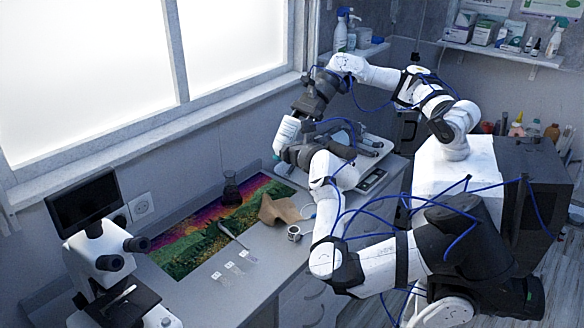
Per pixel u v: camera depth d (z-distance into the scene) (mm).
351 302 2210
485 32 1907
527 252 851
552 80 1896
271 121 1689
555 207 778
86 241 832
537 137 876
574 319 2129
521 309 979
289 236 1344
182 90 1331
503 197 769
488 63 2048
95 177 779
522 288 968
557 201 770
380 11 2107
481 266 689
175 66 1275
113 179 812
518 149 872
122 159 1148
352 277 761
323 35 1772
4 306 1050
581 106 1864
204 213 1468
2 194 906
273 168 1830
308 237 1367
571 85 1855
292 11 1625
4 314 1058
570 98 1879
